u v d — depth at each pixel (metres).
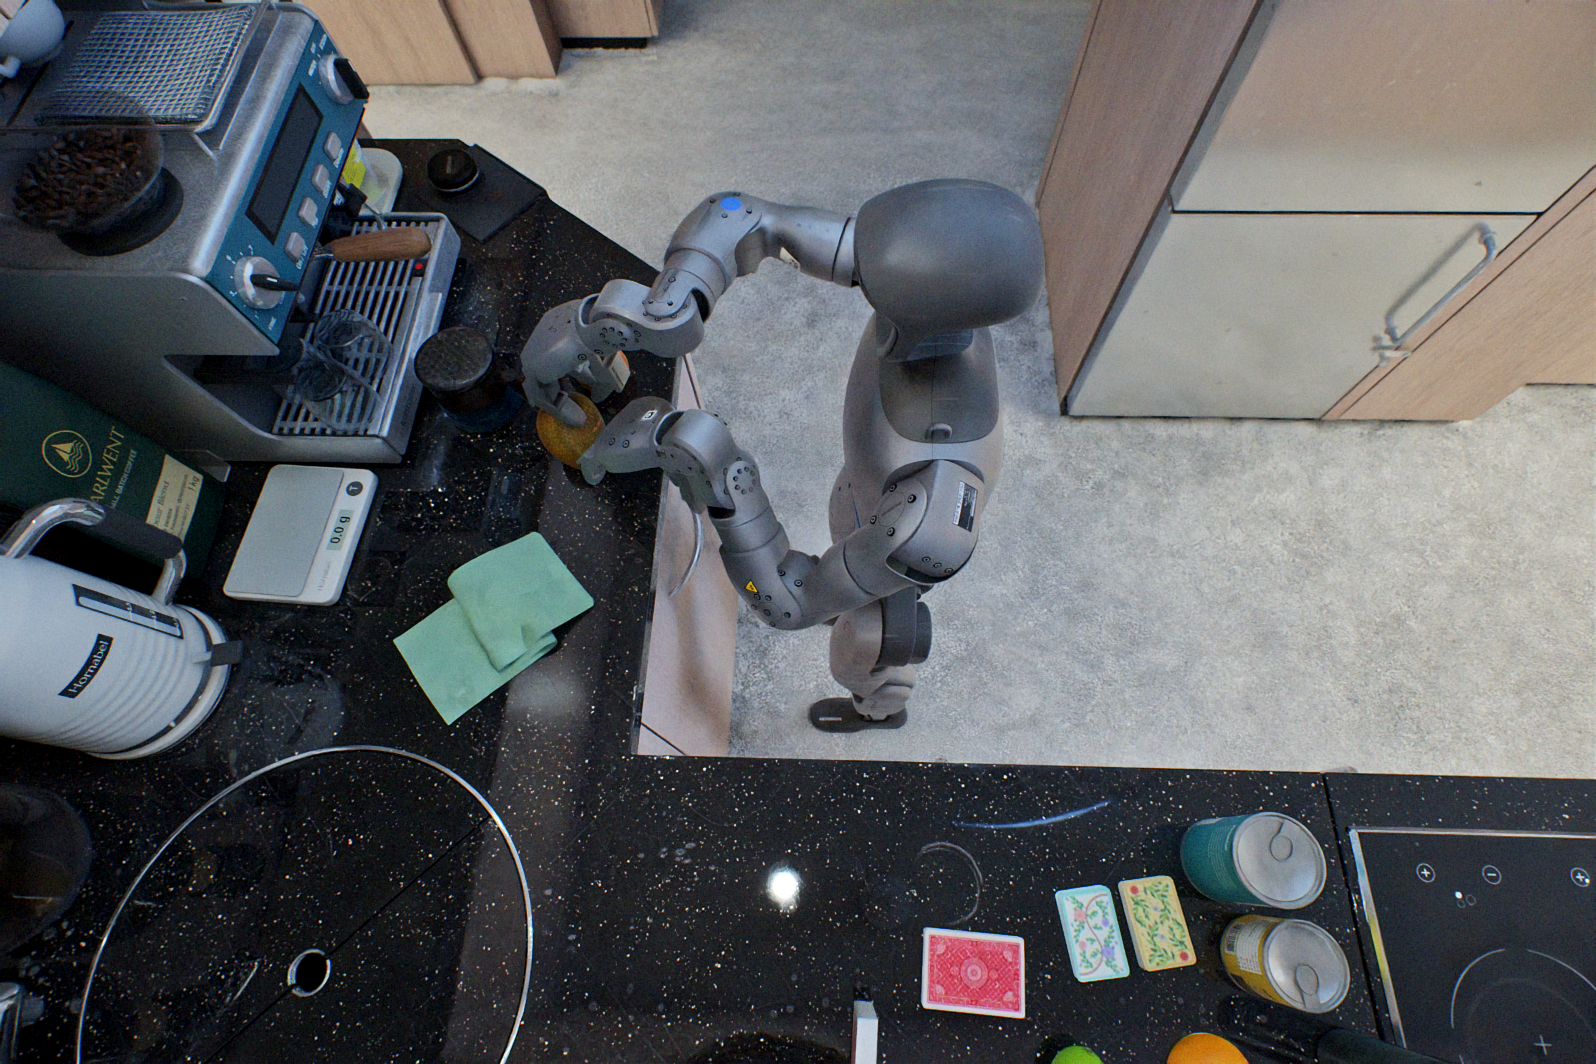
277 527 0.896
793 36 2.583
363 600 0.881
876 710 1.455
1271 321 1.582
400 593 0.884
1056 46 2.538
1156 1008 0.711
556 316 0.788
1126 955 0.728
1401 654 1.735
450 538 0.909
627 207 2.301
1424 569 1.812
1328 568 1.815
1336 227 1.350
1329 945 0.659
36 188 0.634
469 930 0.748
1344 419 1.969
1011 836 0.771
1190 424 1.969
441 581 0.888
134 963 0.742
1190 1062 0.675
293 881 0.768
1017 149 2.362
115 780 0.809
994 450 0.701
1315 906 0.741
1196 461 1.933
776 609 0.786
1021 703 1.709
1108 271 1.644
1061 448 1.956
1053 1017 0.710
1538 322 1.564
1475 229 1.346
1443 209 1.307
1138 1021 0.707
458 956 0.739
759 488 0.755
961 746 1.676
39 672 0.660
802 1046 0.705
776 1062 0.700
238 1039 0.716
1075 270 1.880
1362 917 0.737
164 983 0.735
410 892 0.762
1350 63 1.078
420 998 0.726
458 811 0.790
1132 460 1.938
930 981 0.709
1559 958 0.716
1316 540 1.846
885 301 0.557
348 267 1.036
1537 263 1.416
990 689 1.723
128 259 0.647
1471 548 1.830
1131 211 1.517
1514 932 0.725
